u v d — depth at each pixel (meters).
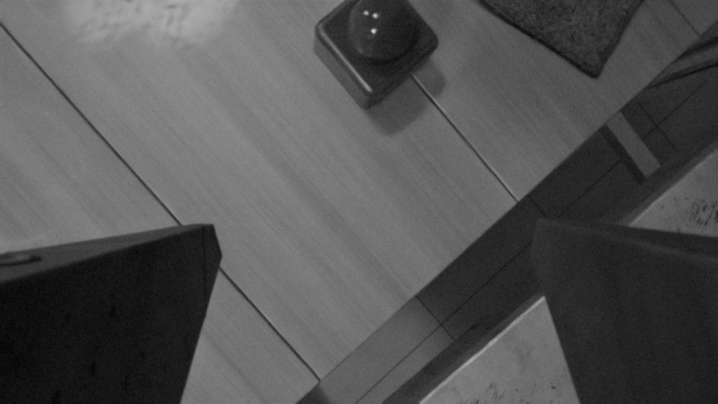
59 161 0.283
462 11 0.306
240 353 0.292
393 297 0.301
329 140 0.298
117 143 0.286
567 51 0.308
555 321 0.113
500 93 0.308
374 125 0.300
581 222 0.111
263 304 0.293
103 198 0.285
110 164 0.286
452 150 0.305
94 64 0.285
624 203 0.442
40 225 0.282
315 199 0.297
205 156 0.291
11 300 0.056
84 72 0.285
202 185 0.290
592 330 0.094
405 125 0.302
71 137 0.284
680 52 0.320
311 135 0.297
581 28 0.309
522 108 0.309
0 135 0.280
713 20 0.322
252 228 0.293
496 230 1.082
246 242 0.293
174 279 0.101
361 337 0.299
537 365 0.391
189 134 0.290
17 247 0.281
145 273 0.088
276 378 0.294
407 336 1.062
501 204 0.308
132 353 0.083
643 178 0.979
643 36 0.317
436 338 1.068
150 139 0.288
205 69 0.291
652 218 0.401
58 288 0.064
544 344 0.391
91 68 0.285
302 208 0.296
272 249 0.294
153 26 0.288
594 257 0.092
